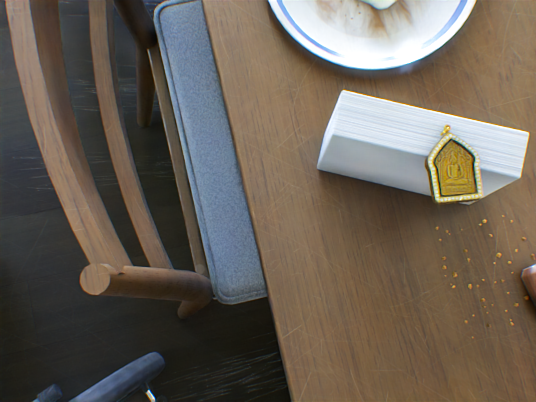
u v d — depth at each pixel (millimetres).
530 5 703
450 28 679
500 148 553
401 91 687
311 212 667
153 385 1370
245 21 694
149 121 1418
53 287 1393
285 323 651
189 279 791
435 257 664
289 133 678
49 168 576
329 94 685
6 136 1436
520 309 659
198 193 966
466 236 668
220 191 961
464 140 553
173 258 1407
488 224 670
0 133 1436
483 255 665
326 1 692
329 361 647
